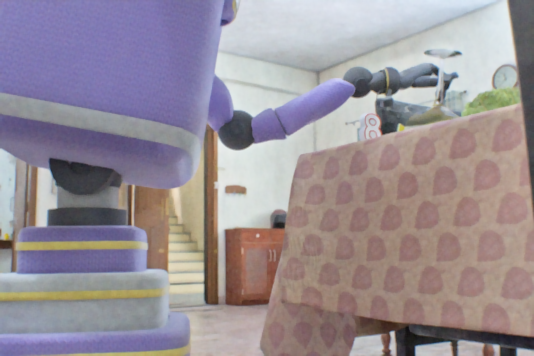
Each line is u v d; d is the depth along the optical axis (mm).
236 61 7428
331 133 7892
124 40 838
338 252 998
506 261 758
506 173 767
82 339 818
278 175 7737
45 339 812
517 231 748
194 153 914
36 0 830
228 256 7057
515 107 765
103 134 830
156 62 840
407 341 1288
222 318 5471
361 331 1159
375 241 942
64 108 816
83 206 958
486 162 792
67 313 854
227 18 1086
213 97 1301
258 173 7557
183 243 10509
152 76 837
